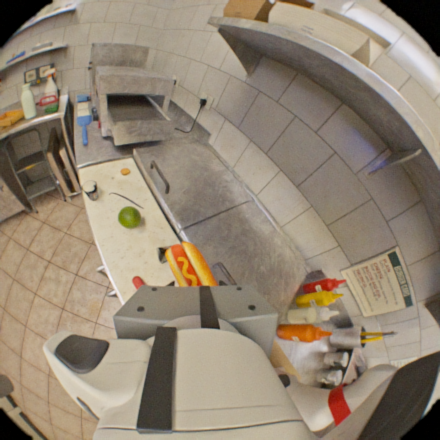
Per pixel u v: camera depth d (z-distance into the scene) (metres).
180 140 0.756
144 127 0.484
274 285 0.475
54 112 0.471
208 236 0.464
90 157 0.460
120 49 0.393
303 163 0.477
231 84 0.521
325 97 0.312
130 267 0.360
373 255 0.378
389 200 0.292
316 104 0.345
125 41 0.512
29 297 0.579
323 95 0.313
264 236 0.574
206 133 0.752
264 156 0.585
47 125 0.662
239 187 0.669
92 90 0.514
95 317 0.801
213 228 0.488
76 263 0.909
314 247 0.566
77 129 0.493
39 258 0.752
